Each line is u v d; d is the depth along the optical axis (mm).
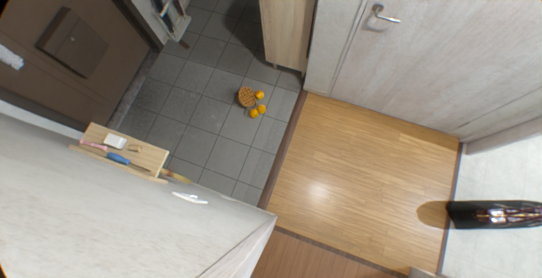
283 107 2078
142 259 175
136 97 2174
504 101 1382
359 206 1824
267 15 1529
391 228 1770
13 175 250
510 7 903
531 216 1420
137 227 246
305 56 1790
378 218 1794
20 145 462
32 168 317
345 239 1764
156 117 2108
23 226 151
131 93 2183
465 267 1675
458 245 1716
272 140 2001
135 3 1850
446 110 1661
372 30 1253
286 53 1838
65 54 1509
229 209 865
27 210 178
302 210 1835
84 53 1627
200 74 2208
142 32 2089
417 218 1781
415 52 1286
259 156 1968
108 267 145
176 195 658
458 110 1613
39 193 229
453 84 1405
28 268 111
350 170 1903
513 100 1348
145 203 386
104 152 852
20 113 1342
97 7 1678
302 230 1795
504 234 1721
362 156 1929
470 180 1838
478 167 1862
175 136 2050
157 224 287
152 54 2291
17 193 204
